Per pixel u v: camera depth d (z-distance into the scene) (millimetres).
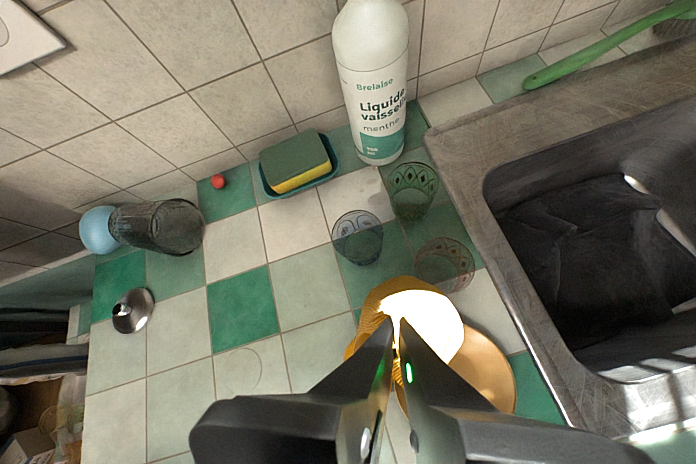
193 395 330
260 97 339
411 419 87
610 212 431
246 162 436
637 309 377
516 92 388
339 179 394
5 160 318
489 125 375
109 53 254
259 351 333
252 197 413
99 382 359
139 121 322
